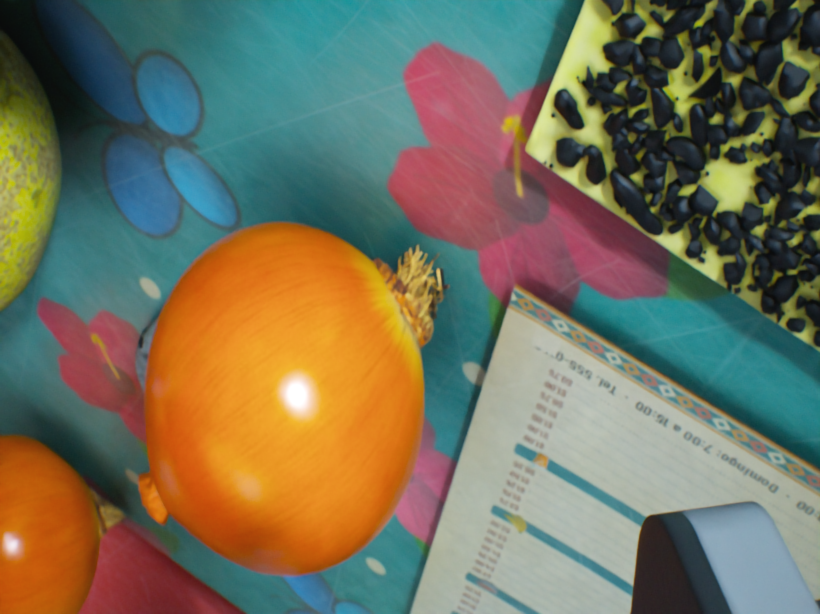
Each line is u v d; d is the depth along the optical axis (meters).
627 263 0.285
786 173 0.232
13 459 0.507
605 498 0.351
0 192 0.319
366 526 0.306
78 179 0.383
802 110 0.224
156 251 0.388
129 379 0.460
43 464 0.512
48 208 0.341
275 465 0.287
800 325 0.258
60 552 0.502
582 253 0.290
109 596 0.818
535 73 0.261
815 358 0.275
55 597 0.503
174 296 0.307
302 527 0.295
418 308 0.319
